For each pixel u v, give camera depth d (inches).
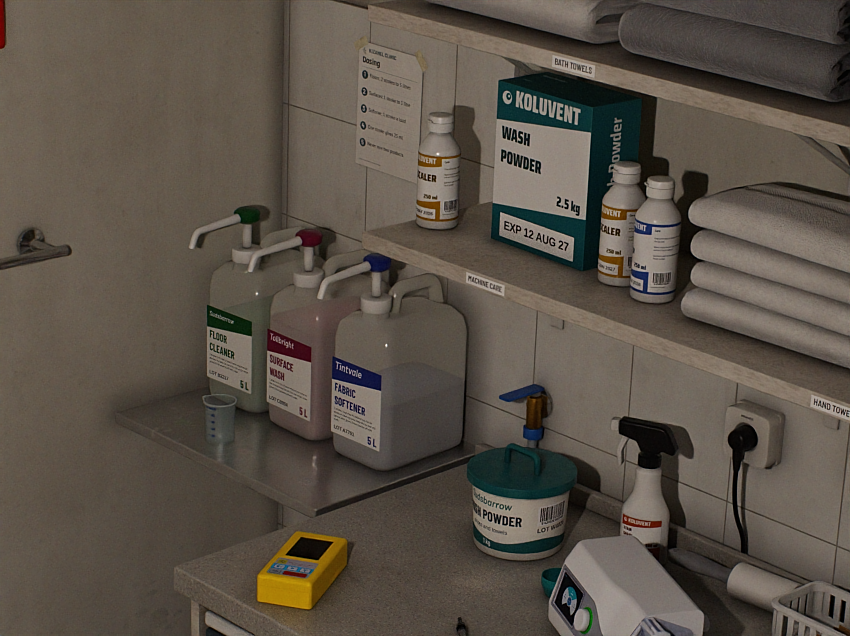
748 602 120.02
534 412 133.97
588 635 111.05
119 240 138.68
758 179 119.78
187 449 136.79
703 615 108.95
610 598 110.48
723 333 111.45
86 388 140.00
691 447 126.93
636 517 123.20
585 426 132.57
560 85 121.04
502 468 124.50
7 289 133.35
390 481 133.56
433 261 120.81
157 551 148.41
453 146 124.39
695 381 125.60
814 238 106.03
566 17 112.48
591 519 129.96
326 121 143.00
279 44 144.04
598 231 119.77
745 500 124.94
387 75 137.88
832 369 107.32
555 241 120.79
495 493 122.19
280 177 147.34
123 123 136.39
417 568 122.37
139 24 135.21
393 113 138.27
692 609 108.73
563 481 123.25
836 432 119.29
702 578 123.25
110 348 140.55
